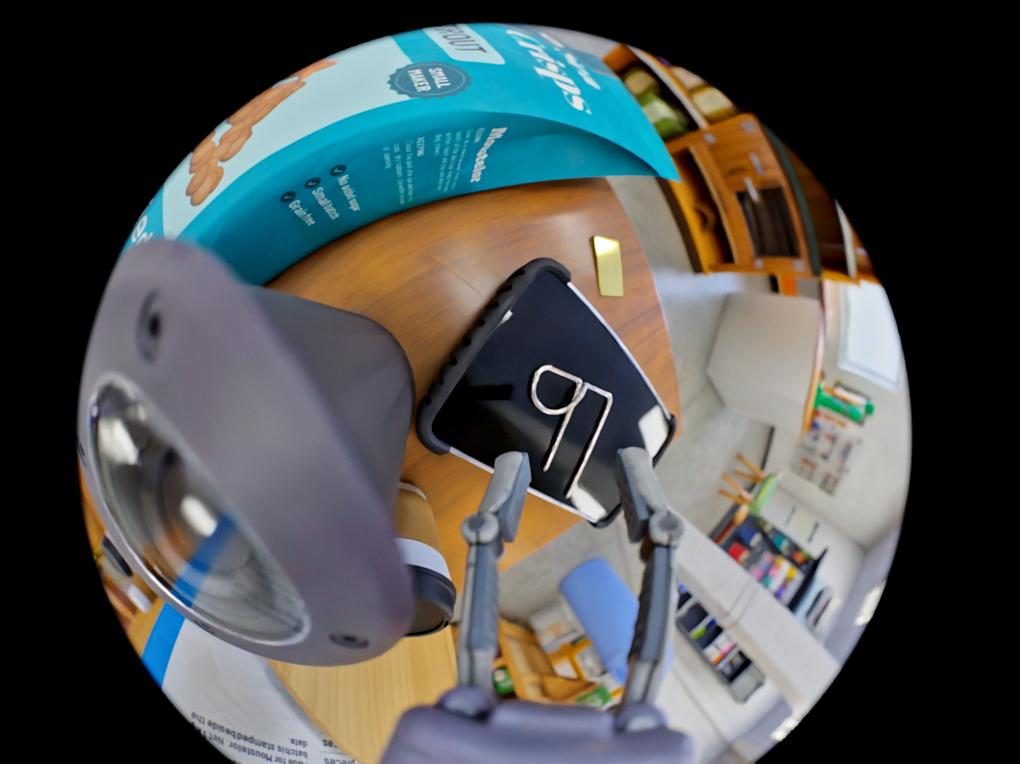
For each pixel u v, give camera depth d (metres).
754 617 0.330
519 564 1.385
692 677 1.488
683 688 1.450
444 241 0.126
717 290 1.032
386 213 0.100
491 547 0.070
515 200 0.122
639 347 0.199
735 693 0.816
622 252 0.157
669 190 0.636
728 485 2.252
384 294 0.131
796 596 1.126
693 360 1.176
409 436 0.173
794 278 0.891
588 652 2.722
